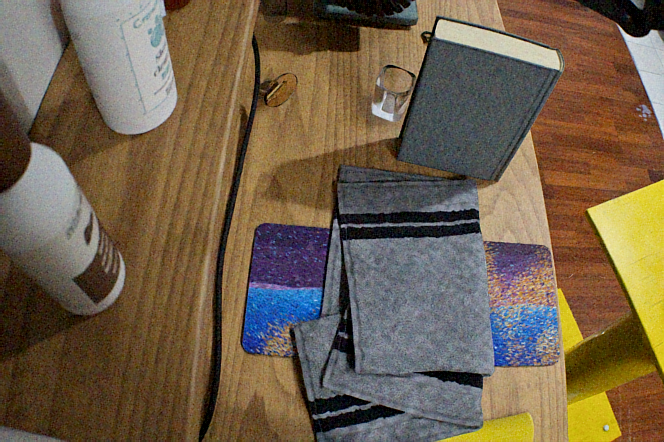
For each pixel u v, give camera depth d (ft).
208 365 1.825
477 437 1.710
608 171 6.020
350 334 1.860
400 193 2.197
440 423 1.746
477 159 2.184
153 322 0.777
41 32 0.934
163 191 0.889
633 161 6.146
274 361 1.854
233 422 1.731
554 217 5.627
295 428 1.740
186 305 0.796
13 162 0.473
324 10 2.637
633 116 6.550
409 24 2.693
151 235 0.848
